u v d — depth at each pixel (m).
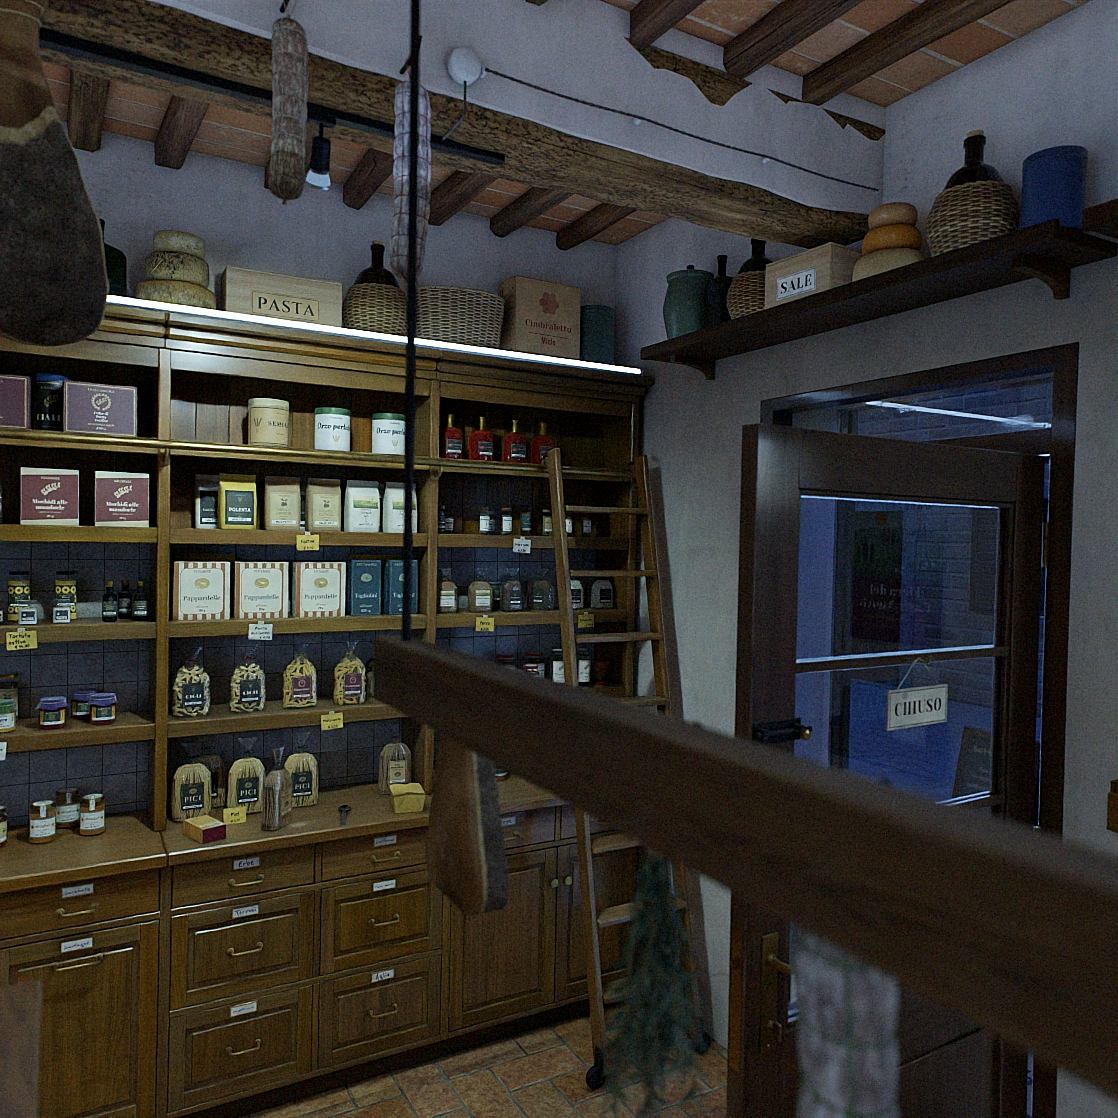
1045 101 2.207
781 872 0.477
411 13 1.035
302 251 3.222
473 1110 2.853
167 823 2.864
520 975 3.232
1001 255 2.047
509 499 3.653
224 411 3.093
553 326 3.493
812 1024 0.542
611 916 3.080
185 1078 2.679
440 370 3.188
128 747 2.977
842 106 2.538
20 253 1.432
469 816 1.012
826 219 2.545
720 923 3.254
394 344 3.063
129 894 2.577
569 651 3.173
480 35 1.982
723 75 2.316
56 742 2.648
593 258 3.834
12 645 2.583
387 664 1.050
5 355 2.772
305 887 2.829
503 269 3.623
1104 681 2.071
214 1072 2.714
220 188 3.079
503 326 3.486
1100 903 0.333
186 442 2.721
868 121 2.592
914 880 0.404
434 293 3.228
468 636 3.581
